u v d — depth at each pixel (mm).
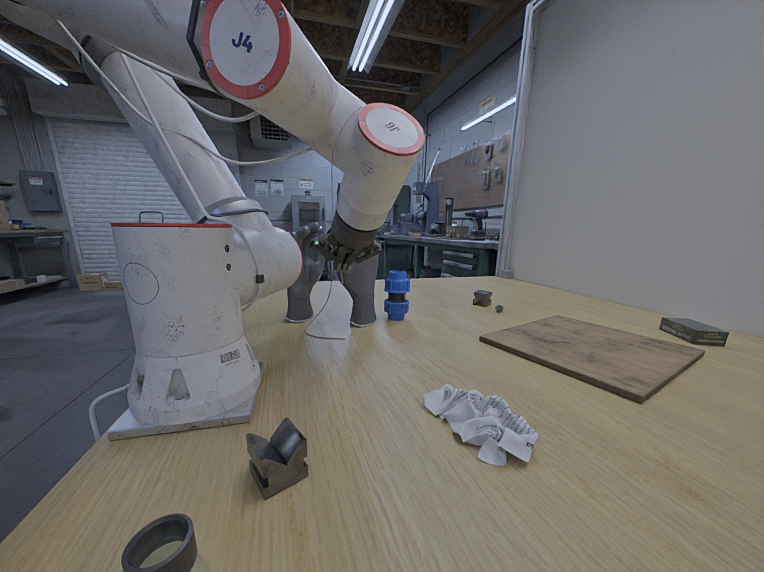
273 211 5311
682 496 253
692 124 731
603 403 388
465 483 263
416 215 3776
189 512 234
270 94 243
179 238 293
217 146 4838
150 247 287
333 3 2804
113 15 261
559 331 625
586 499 249
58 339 2550
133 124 427
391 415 358
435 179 3992
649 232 831
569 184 1067
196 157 428
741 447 311
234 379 350
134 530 220
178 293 303
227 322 346
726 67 669
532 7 1141
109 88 423
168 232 288
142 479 264
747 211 648
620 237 907
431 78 3998
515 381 441
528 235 1269
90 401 1657
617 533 221
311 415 356
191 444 307
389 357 519
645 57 820
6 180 4292
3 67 4010
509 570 196
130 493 250
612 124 913
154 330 308
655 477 272
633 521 230
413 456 294
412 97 4617
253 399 368
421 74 4276
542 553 207
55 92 3983
